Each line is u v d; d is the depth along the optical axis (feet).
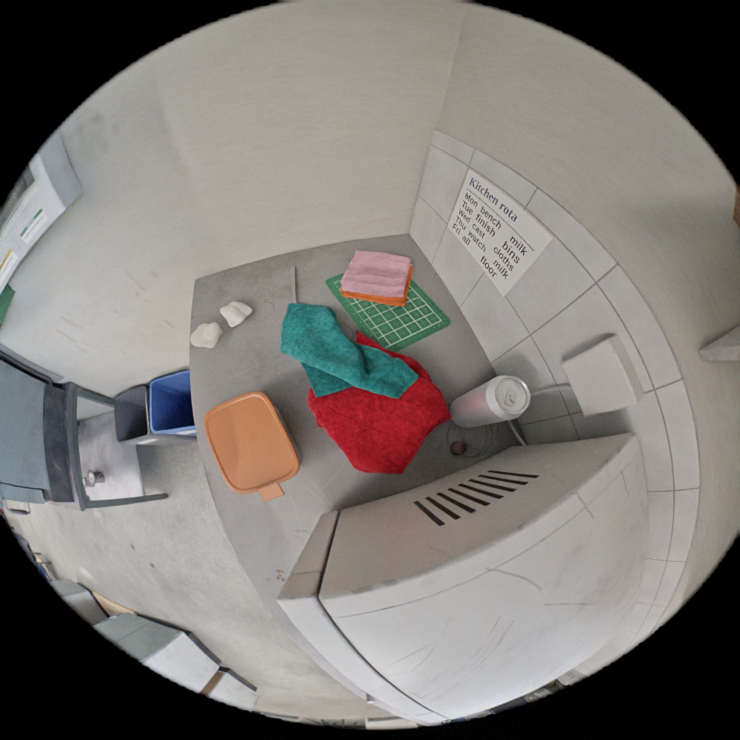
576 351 0.856
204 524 3.104
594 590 0.268
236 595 2.476
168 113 0.371
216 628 1.793
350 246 1.887
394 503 0.971
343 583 0.366
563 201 0.645
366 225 1.817
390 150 1.164
